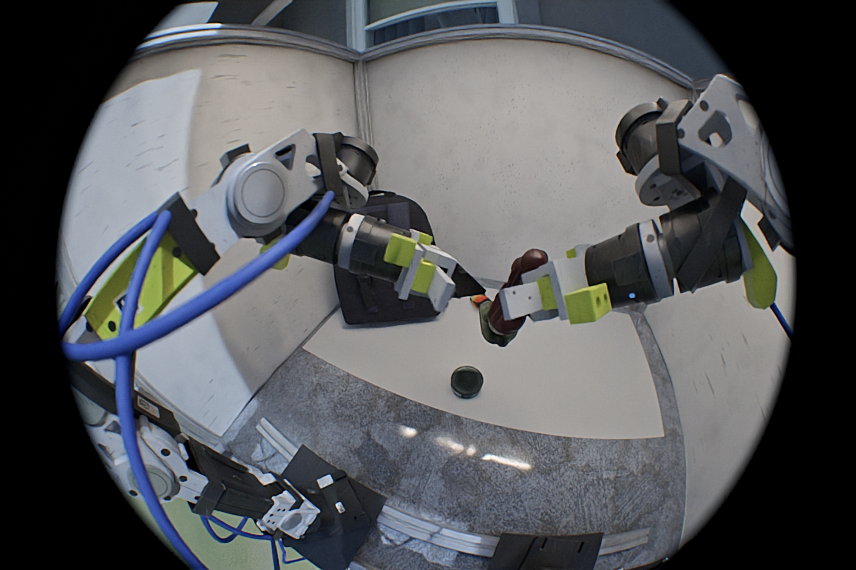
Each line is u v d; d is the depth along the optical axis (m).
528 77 0.422
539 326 0.656
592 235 0.623
